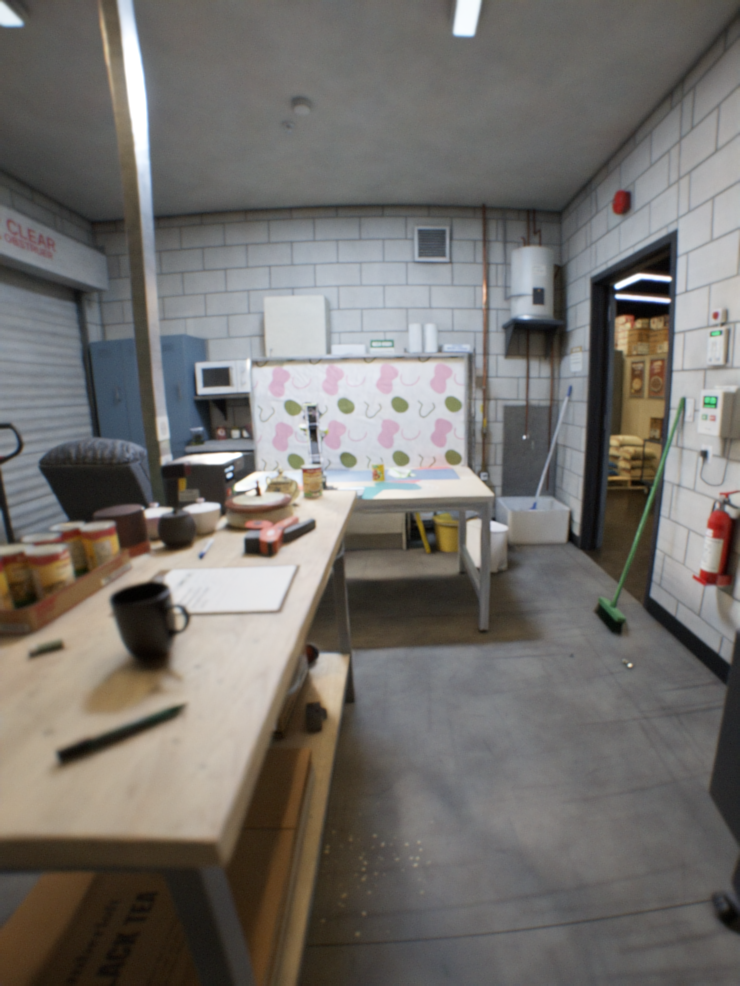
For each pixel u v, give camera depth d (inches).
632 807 53.20
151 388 59.20
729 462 76.47
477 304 156.56
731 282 71.82
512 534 155.44
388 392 120.40
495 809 54.43
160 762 17.22
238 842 35.19
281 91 83.29
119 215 136.43
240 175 118.02
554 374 164.52
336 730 55.88
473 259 152.49
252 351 155.11
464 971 36.15
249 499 51.82
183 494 55.48
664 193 88.44
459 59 75.68
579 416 147.77
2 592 27.64
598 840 48.97
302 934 31.52
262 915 29.35
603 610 102.98
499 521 169.35
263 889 31.28
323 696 62.62
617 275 118.02
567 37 69.93
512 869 46.06
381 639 97.17
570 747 64.76
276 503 51.41
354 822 52.57
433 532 172.03
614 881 43.80
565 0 62.88
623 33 68.68
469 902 42.50
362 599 116.46
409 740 67.36
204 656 25.37
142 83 78.34
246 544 42.33
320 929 39.67
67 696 20.91
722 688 75.64
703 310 80.42
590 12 64.87
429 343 147.19
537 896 42.81
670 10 64.11
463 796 56.68
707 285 78.66
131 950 26.68
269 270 148.77
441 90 84.72
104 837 13.72
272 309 141.35
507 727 69.83
